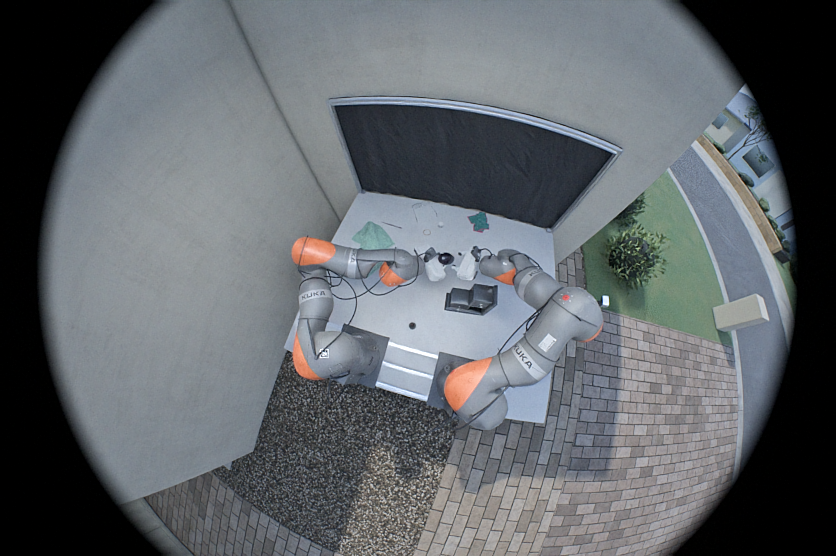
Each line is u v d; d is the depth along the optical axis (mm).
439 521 1082
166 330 650
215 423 937
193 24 301
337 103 834
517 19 406
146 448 441
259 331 1347
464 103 736
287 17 480
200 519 844
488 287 928
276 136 1046
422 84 743
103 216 317
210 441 873
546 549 843
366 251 801
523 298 660
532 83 600
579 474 1139
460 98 763
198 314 836
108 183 305
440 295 1138
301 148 1277
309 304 653
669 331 1584
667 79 321
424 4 432
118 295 415
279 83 805
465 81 684
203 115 578
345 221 1386
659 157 580
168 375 649
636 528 720
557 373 1562
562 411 1414
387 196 1472
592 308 410
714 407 1053
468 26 478
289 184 1313
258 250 1207
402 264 782
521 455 1290
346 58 672
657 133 505
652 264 1467
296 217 1496
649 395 1336
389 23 515
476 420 504
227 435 1030
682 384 1298
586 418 1357
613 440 1221
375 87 797
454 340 1032
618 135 615
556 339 441
